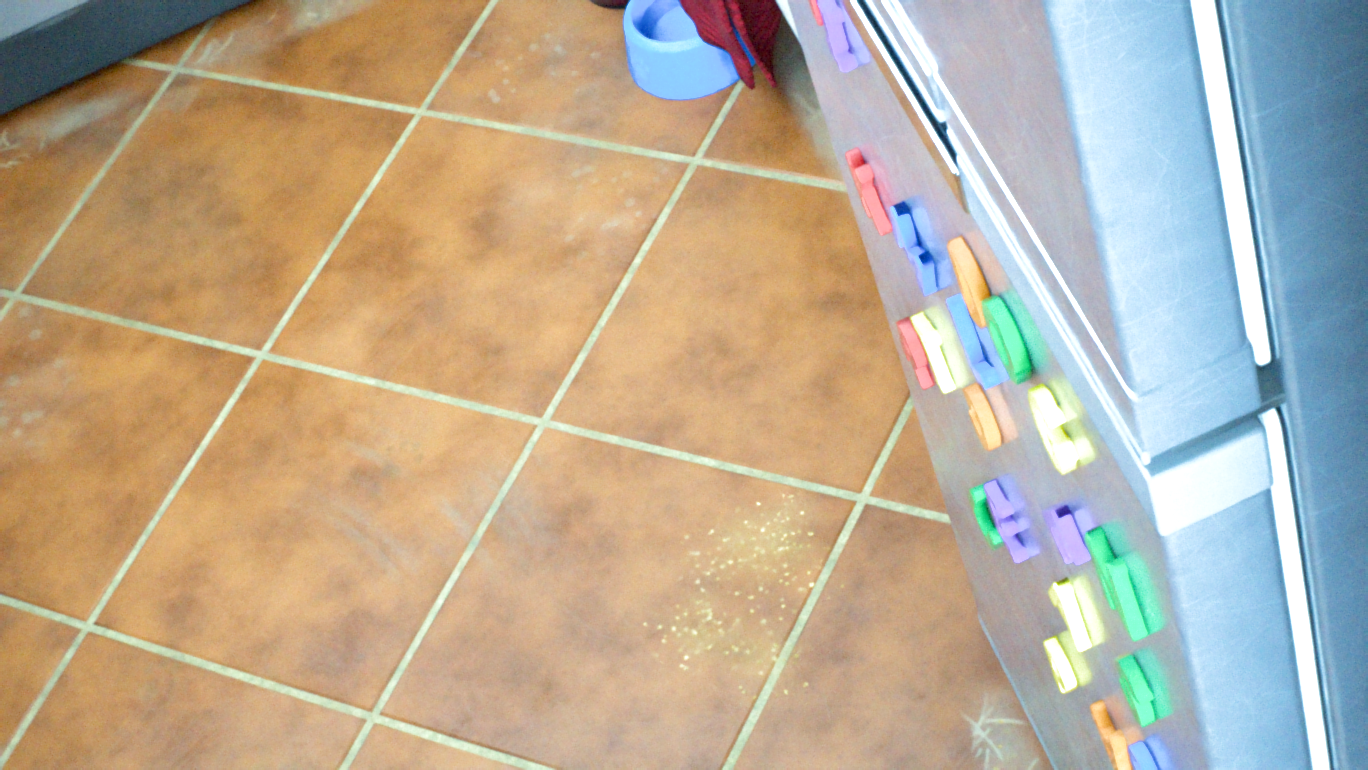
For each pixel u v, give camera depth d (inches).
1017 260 45.03
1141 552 45.20
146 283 100.82
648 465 89.31
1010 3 36.45
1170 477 41.59
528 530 88.89
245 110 105.46
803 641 83.47
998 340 49.37
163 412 96.45
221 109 105.87
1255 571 44.07
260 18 108.73
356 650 87.61
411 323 96.04
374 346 95.81
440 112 102.59
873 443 87.51
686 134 98.38
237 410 95.58
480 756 83.87
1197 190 37.48
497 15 105.10
